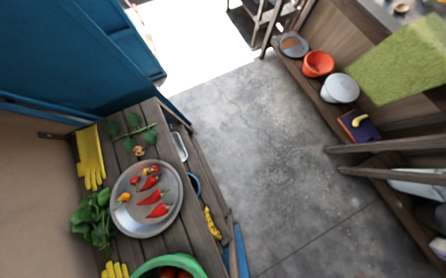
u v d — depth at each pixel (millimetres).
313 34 1267
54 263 330
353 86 1000
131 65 457
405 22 488
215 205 706
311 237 1032
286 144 1225
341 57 1139
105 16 804
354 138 1007
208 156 1197
